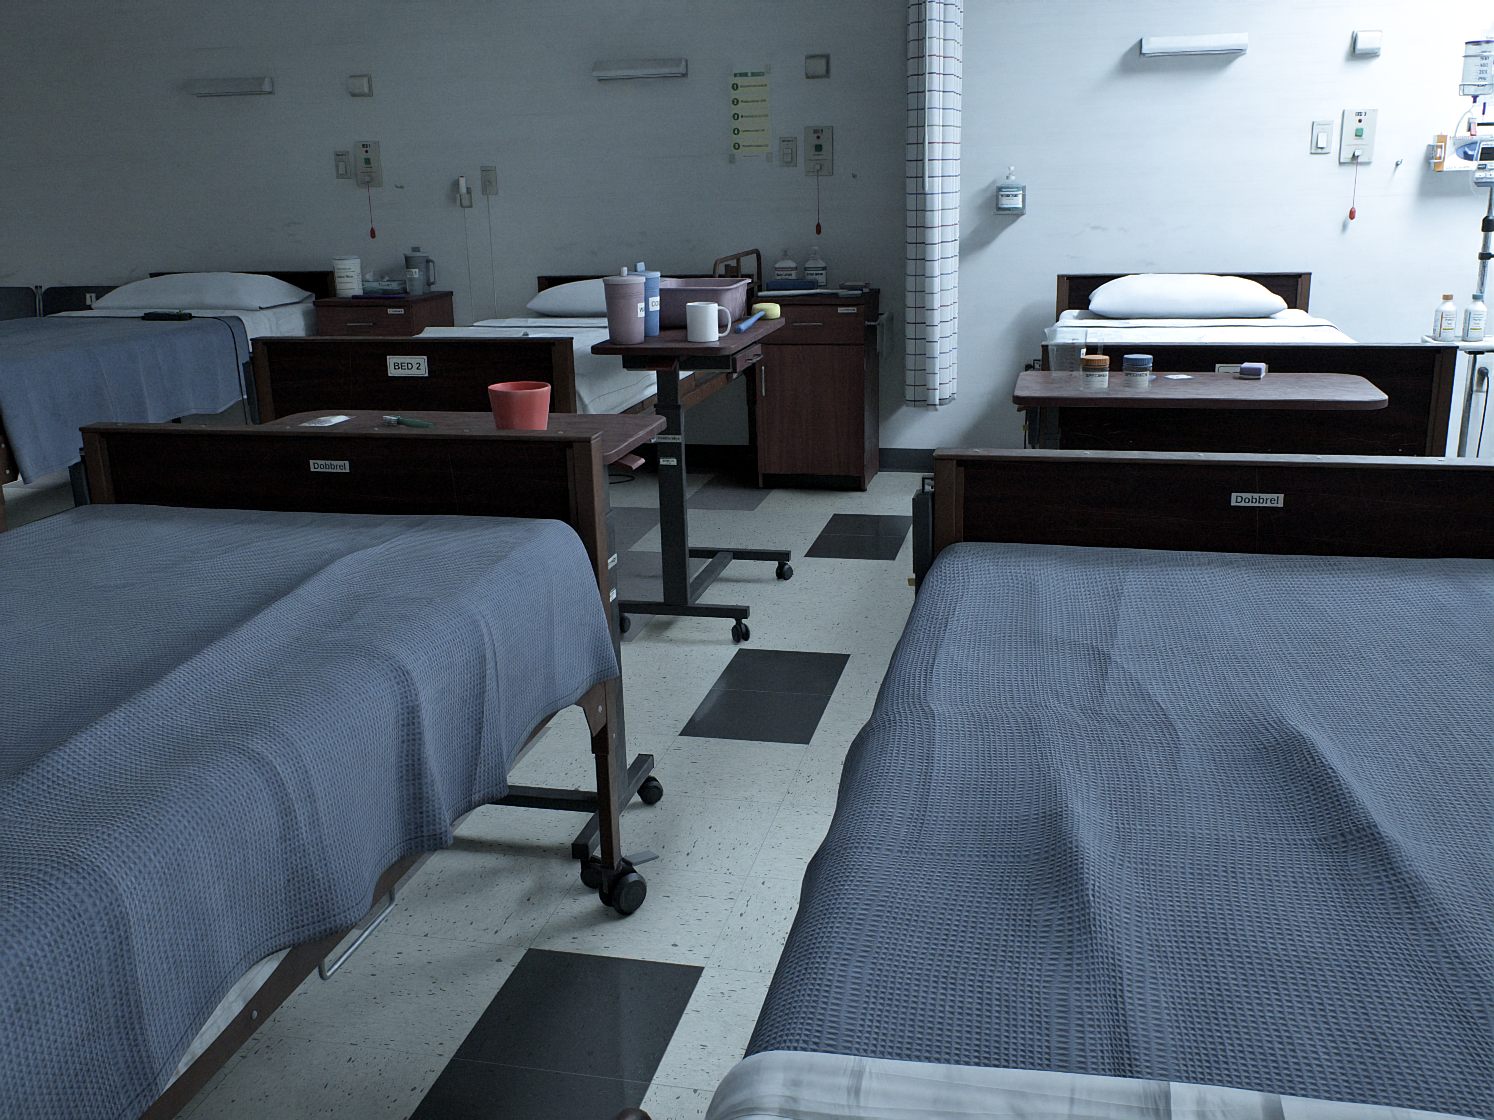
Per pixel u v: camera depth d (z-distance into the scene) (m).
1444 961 0.955
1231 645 1.583
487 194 5.890
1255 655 1.546
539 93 5.753
